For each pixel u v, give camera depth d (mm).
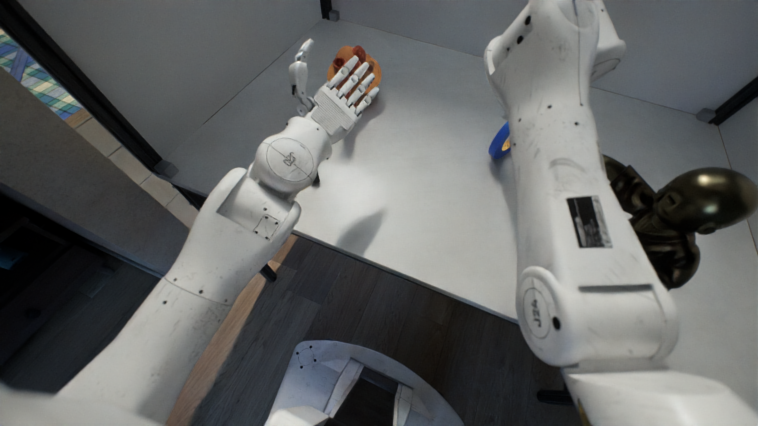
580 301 216
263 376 1132
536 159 272
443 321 1278
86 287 1271
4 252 1013
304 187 368
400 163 699
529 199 274
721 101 813
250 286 1312
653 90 854
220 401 1082
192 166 660
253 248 326
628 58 816
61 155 577
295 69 402
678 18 715
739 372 493
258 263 334
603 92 896
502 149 697
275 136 356
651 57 795
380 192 650
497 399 1134
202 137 708
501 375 1179
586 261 227
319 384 803
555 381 1178
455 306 1315
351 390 626
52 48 418
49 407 73
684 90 826
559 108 268
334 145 718
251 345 1187
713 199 311
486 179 687
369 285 1345
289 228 348
